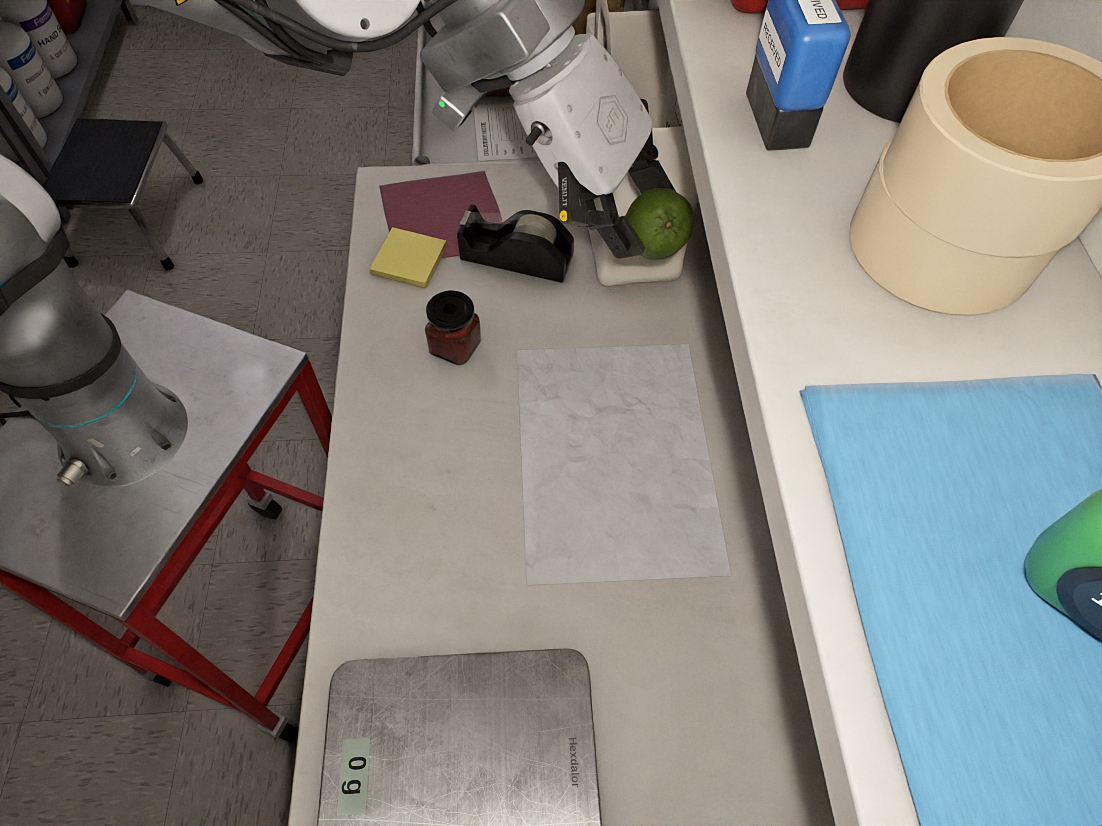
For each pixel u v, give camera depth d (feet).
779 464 1.257
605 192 2.191
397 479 2.919
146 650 5.511
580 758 2.368
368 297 3.365
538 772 2.346
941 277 1.358
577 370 3.186
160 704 5.329
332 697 2.447
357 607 2.668
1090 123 1.293
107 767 5.129
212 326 3.887
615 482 2.926
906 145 1.284
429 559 2.760
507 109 4.614
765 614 2.678
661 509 2.872
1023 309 1.428
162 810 5.005
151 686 5.388
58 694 5.356
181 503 3.394
